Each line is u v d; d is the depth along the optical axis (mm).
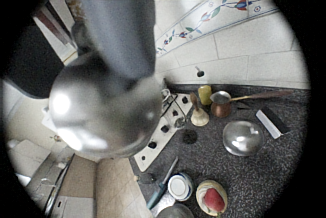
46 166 885
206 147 213
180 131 320
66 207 492
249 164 111
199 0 118
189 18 175
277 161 72
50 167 947
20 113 650
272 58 98
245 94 218
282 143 80
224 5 97
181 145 273
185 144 266
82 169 1314
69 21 175
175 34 253
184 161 224
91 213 655
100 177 1411
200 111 264
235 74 213
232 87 246
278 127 90
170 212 98
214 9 117
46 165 899
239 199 79
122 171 1251
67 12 140
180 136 303
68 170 1022
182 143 276
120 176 1181
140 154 344
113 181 1160
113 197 891
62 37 226
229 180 118
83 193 877
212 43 196
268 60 108
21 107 659
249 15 80
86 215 581
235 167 128
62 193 613
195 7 139
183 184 148
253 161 108
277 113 116
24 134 705
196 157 211
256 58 130
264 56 111
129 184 977
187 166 207
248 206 61
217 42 183
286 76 88
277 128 91
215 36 173
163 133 360
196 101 229
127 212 634
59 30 175
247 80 191
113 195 921
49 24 132
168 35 275
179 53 321
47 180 715
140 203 684
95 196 1014
